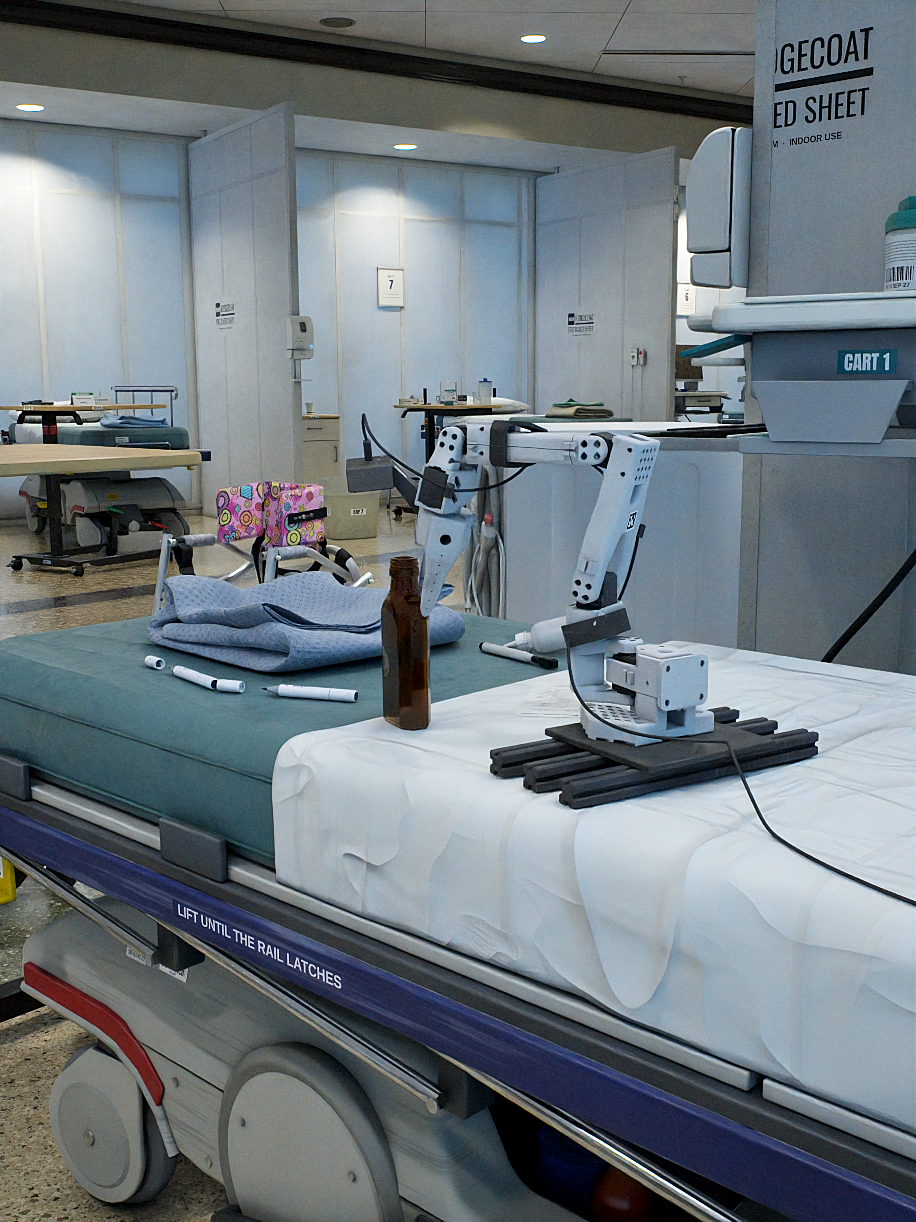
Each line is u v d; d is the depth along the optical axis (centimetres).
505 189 1114.2
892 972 78.2
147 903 122.4
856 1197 74.2
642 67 989.8
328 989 105.2
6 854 142.6
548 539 308.7
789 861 87.2
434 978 104.6
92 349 949.0
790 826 94.9
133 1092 149.8
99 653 159.0
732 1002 86.4
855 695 134.7
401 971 107.2
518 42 916.0
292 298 837.7
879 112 215.5
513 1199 114.9
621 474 106.8
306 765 115.1
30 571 705.7
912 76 211.0
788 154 227.3
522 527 307.5
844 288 223.5
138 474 980.1
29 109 863.6
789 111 226.1
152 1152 151.8
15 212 907.6
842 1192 74.8
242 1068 129.1
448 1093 100.6
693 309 1241.8
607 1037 94.3
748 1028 85.8
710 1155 81.0
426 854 105.0
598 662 112.5
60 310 933.1
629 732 101.9
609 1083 85.9
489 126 967.9
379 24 868.7
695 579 315.0
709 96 1071.9
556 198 1106.4
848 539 229.0
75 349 942.6
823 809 98.7
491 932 101.0
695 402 1102.0
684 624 316.6
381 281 1063.4
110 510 758.1
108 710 138.0
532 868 97.1
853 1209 74.5
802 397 162.8
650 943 90.5
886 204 216.7
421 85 933.8
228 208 910.9
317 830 114.0
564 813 97.6
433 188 1077.6
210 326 960.6
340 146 1006.3
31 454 207.2
